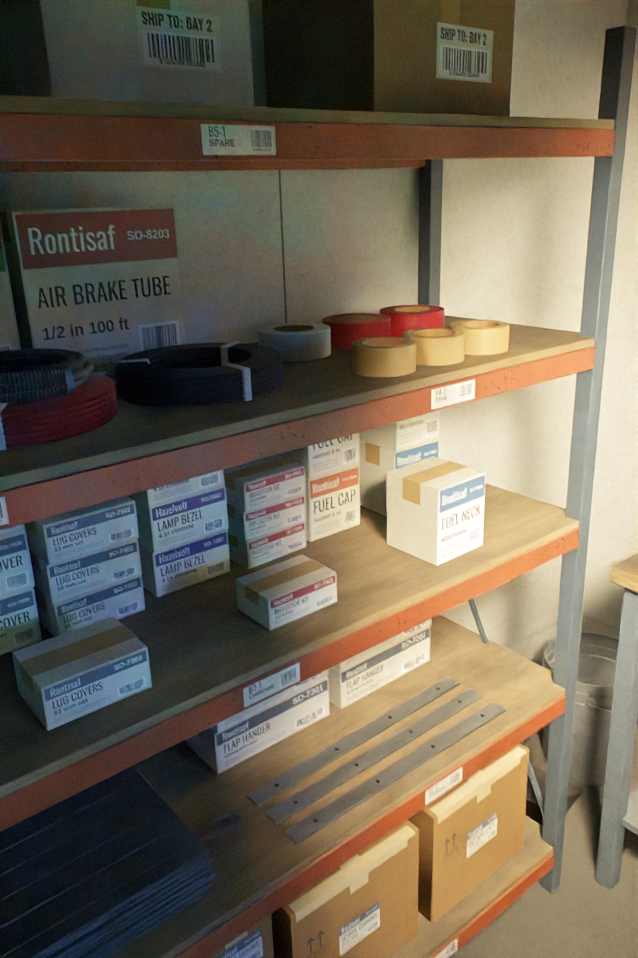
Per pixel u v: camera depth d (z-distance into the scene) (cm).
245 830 151.0
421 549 158.8
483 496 160.8
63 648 119.1
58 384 107.0
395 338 141.9
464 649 206.7
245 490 152.4
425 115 119.5
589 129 144.0
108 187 142.7
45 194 136.2
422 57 129.5
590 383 165.0
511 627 260.9
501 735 176.5
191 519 148.1
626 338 243.5
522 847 205.3
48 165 133.0
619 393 249.6
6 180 131.9
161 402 120.8
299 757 169.6
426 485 153.5
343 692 183.7
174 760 170.0
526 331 171.3
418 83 130.2
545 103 209.8
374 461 179.4
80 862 134.0
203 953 132.5
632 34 145.0
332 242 177.0
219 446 110.0
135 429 109.5
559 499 260.5
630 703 191.8
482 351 149.4
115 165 139.9
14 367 119.4
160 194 149.1
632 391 246.0
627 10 221.5
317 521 168.6
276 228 166.9
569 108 216.3
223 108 98.8
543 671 196.6
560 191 222.5
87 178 140.0
